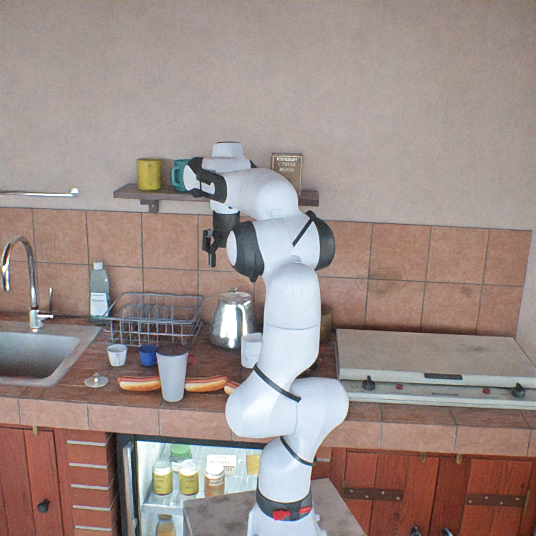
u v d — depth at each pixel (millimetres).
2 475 1860
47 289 2302
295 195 1273
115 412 1714
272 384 1205
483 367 1856
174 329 2238
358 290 2224
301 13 1973
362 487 1786
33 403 1724
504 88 1998
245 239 1197
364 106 2046
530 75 1980
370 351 1947
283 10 1974
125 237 2223
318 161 2109
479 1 1925
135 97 2086
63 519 1892
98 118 2114
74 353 2009
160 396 1766
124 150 2141
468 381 1813
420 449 1685
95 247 2242
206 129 2102
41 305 2323
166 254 2232
